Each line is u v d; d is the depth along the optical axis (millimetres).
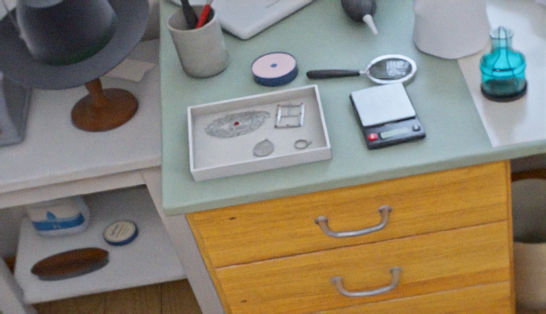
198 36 1588
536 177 2506
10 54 1763
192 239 2008
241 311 1669
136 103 1907
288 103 1562
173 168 1498
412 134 1444
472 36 1559
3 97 1823
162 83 1666
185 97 1626
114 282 2135
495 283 1672
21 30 1716
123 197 2335
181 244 2017
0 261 2059
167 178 1483
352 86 1573
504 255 1616
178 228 1980
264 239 1536
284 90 1556
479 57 1573
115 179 1872
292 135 1503
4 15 2030
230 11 1757
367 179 1427
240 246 1544
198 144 1524
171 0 1839
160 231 2229
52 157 1845
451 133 1452
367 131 1465
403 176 1430
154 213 2276
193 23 1644
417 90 1539
